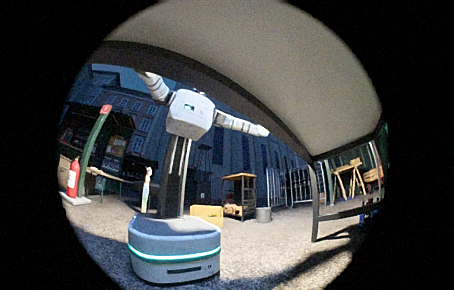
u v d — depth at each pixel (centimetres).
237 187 228.7
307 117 30.9
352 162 123.6
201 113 61.2
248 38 12.1
